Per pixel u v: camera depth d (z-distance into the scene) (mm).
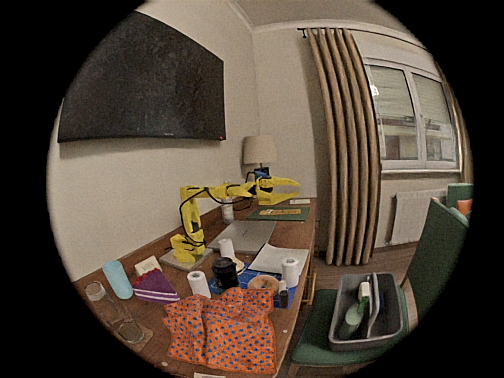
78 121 241
